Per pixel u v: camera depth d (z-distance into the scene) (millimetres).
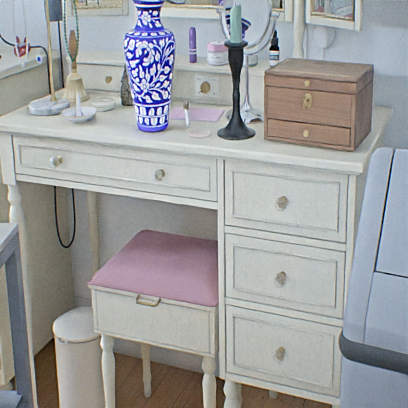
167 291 1854
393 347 1182
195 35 2002
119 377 2378
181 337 1869
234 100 1713
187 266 1913
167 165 1739
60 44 2268
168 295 1851
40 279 2309
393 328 1177
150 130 1766
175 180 1740
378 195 1261
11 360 2197
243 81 1950
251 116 1825
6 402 1855
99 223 2423
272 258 1692
